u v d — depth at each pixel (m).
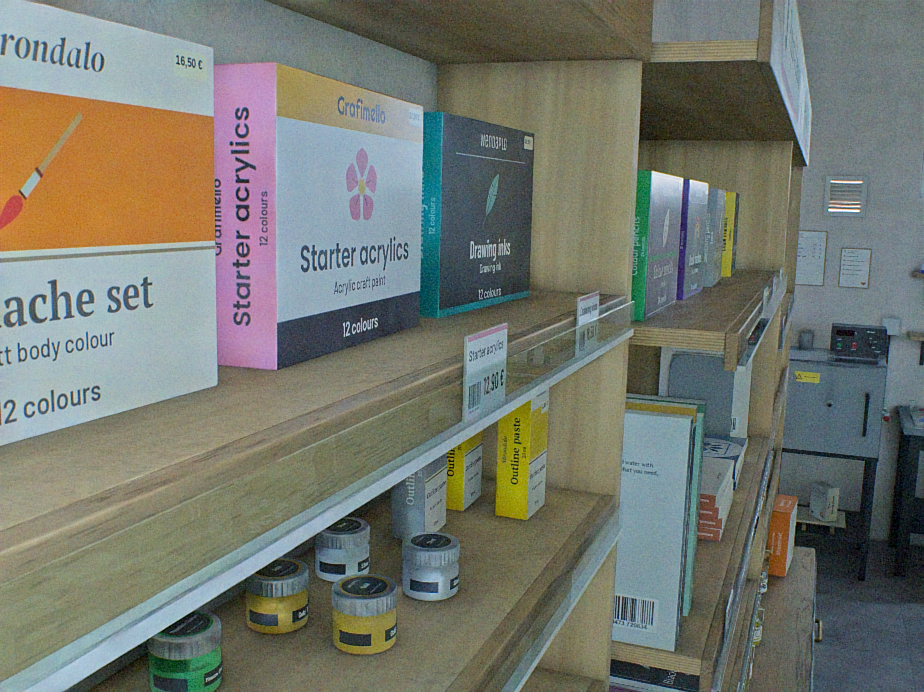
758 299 1.153
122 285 0.333
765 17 0.787
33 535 0.214
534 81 0.846
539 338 0.588
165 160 0.349
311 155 0.445
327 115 0.458
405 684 0.519
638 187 0.881
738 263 1.742
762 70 0.838
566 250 0.857
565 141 0.843
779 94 1.006
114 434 0.308
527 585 0.660
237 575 0.277
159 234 0.350
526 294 0.799
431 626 0.592
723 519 1.207
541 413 0.809
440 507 0.767
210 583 0.265
